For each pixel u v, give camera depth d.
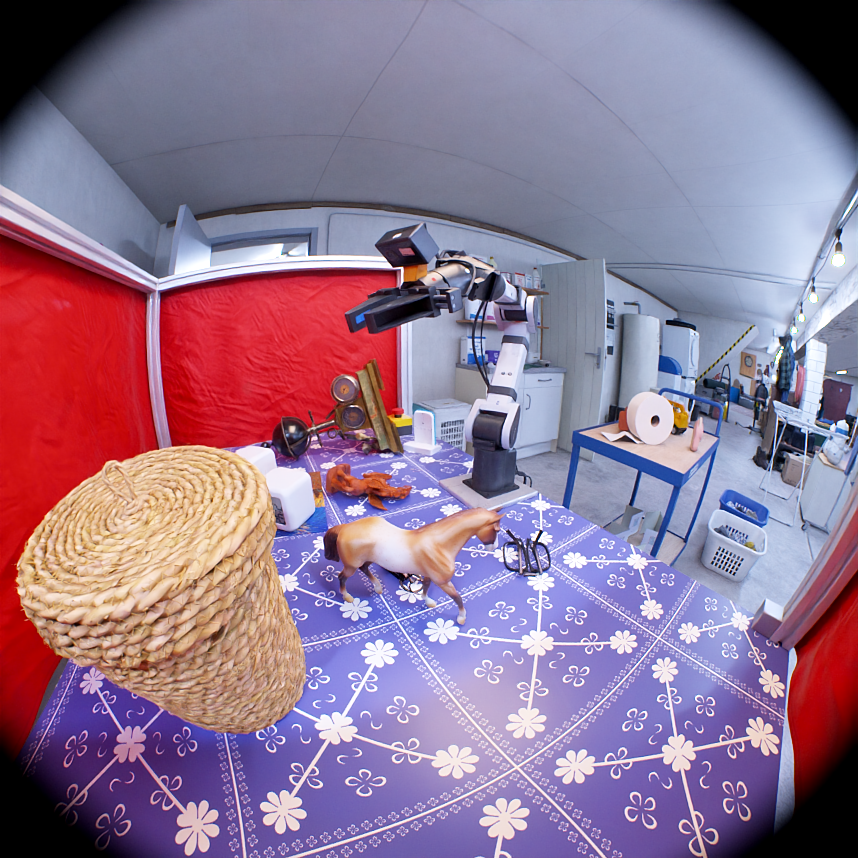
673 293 3.792
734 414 5.554
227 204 1.489
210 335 0.795
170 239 1.415
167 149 0.579
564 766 0.131
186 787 0.072
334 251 2.117
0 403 0.102
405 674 0.268
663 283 3.403
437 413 2.505
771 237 0.784
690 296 3.542
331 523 0.554
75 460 0.268
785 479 1.850
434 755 0.167
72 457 0.259
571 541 0.489
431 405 2.582
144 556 0.115
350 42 0.350
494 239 2.698
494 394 0.644
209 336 0.794
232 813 0.068
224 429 0.899
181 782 0.074
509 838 0.073
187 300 0.713
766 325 2.895
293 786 0.111
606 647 0.268
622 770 0.105
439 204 2.155
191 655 0.113
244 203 1.576
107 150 0.370
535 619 0.337
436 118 0.906
